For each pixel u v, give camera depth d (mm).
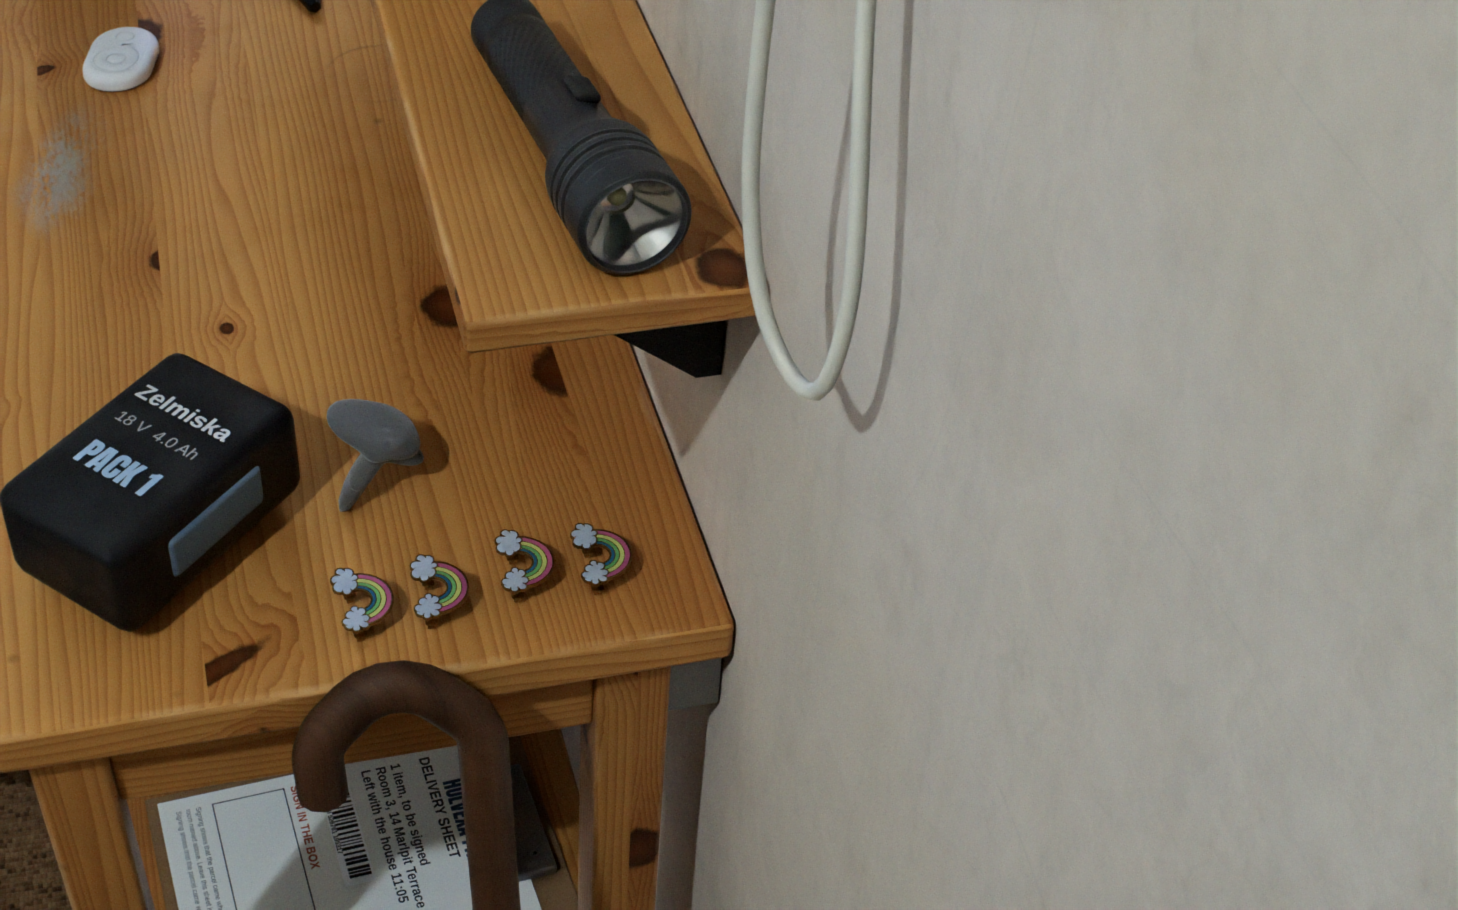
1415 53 332
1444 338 337
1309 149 371
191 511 820
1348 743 387
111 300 993
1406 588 360
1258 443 407
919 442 609
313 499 901
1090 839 522
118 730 803
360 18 1203
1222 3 394
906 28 569
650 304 730
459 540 890
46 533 804
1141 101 435
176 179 1071
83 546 795
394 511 900
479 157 786
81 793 835
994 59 511
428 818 1174
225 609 849
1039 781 552
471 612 859
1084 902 531
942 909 650
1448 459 341
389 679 805
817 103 658
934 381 589
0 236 1025
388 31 850
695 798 1011
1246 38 387
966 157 539
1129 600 479
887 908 711
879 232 617
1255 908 435
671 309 734
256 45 1174
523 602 866
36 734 793
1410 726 364
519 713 889
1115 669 492
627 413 959
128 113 1114
